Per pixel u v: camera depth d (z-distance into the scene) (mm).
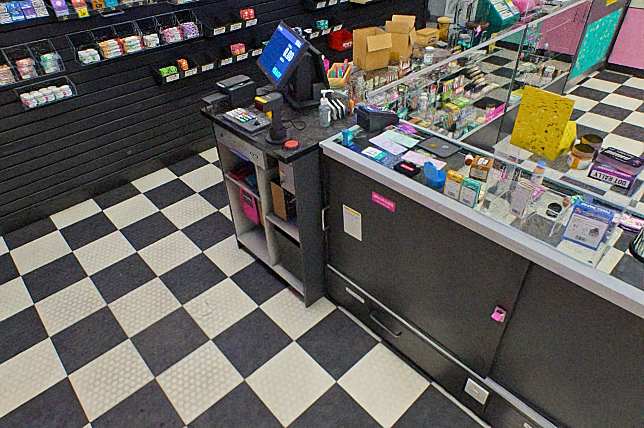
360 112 1734
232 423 1769
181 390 1895
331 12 3901
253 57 3542
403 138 1711
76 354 2066
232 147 1952
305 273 2074
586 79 4530
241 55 3271
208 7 3093
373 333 2093
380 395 1840
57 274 2509
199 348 2065
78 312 2274
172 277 2452
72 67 2667
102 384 1934
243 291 2345
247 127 1804
